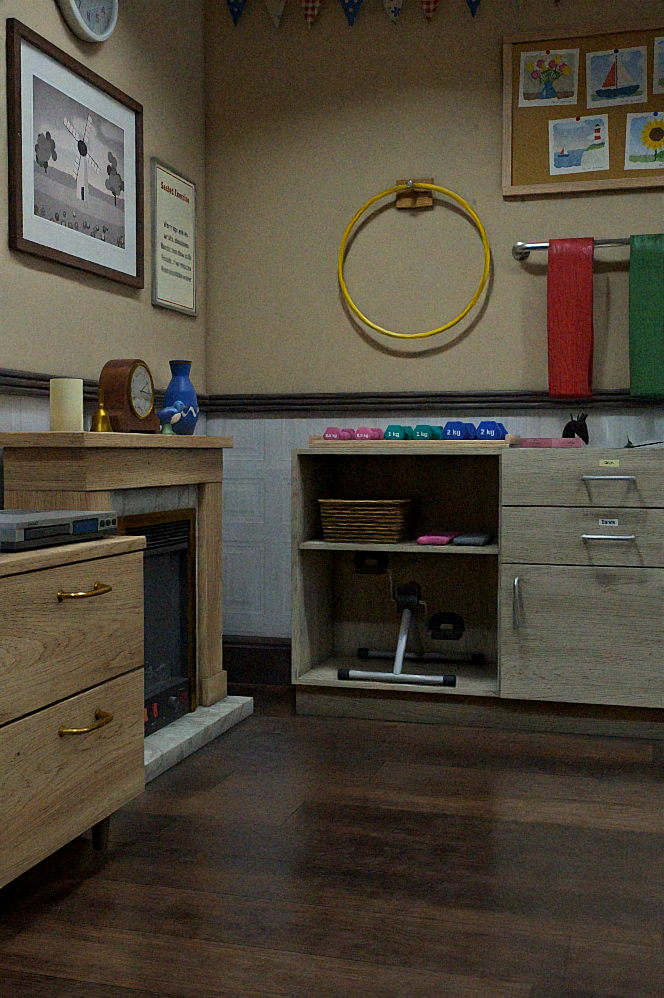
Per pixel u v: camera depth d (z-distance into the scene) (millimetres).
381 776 2638
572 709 3039
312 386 3611
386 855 2122
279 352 3638
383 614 3541
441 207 3469
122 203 3097
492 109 3413
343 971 1649
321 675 3255
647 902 1902
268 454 3663
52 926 1804
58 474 2471
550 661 2987
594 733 3024
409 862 2086
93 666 1983
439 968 1659
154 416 2938
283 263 3623
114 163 3048
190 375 3591
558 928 1798
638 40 3276
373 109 3518
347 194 3553
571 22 3336
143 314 3252
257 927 1801
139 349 3230
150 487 2836
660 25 3244
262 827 2280
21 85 2595
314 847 2165
